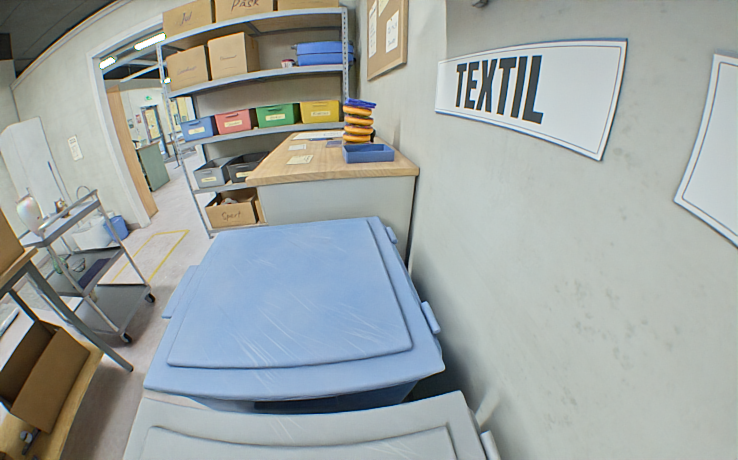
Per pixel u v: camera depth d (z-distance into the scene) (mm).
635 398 84
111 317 902
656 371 73
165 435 154
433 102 465
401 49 554
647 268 98
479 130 323
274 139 1949
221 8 931
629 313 112
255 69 1413
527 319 250
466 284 415
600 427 108
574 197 174
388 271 444
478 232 366
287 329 315
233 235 531
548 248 217
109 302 993
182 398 755
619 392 102
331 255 468
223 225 1924
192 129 1381
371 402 369
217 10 931
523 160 242
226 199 2010
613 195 129
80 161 1436
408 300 381
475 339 381
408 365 280
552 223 208
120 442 455
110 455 379
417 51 489
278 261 449
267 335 303
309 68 1308
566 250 190
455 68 341
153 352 922
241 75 1239
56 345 409
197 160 5228
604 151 130
